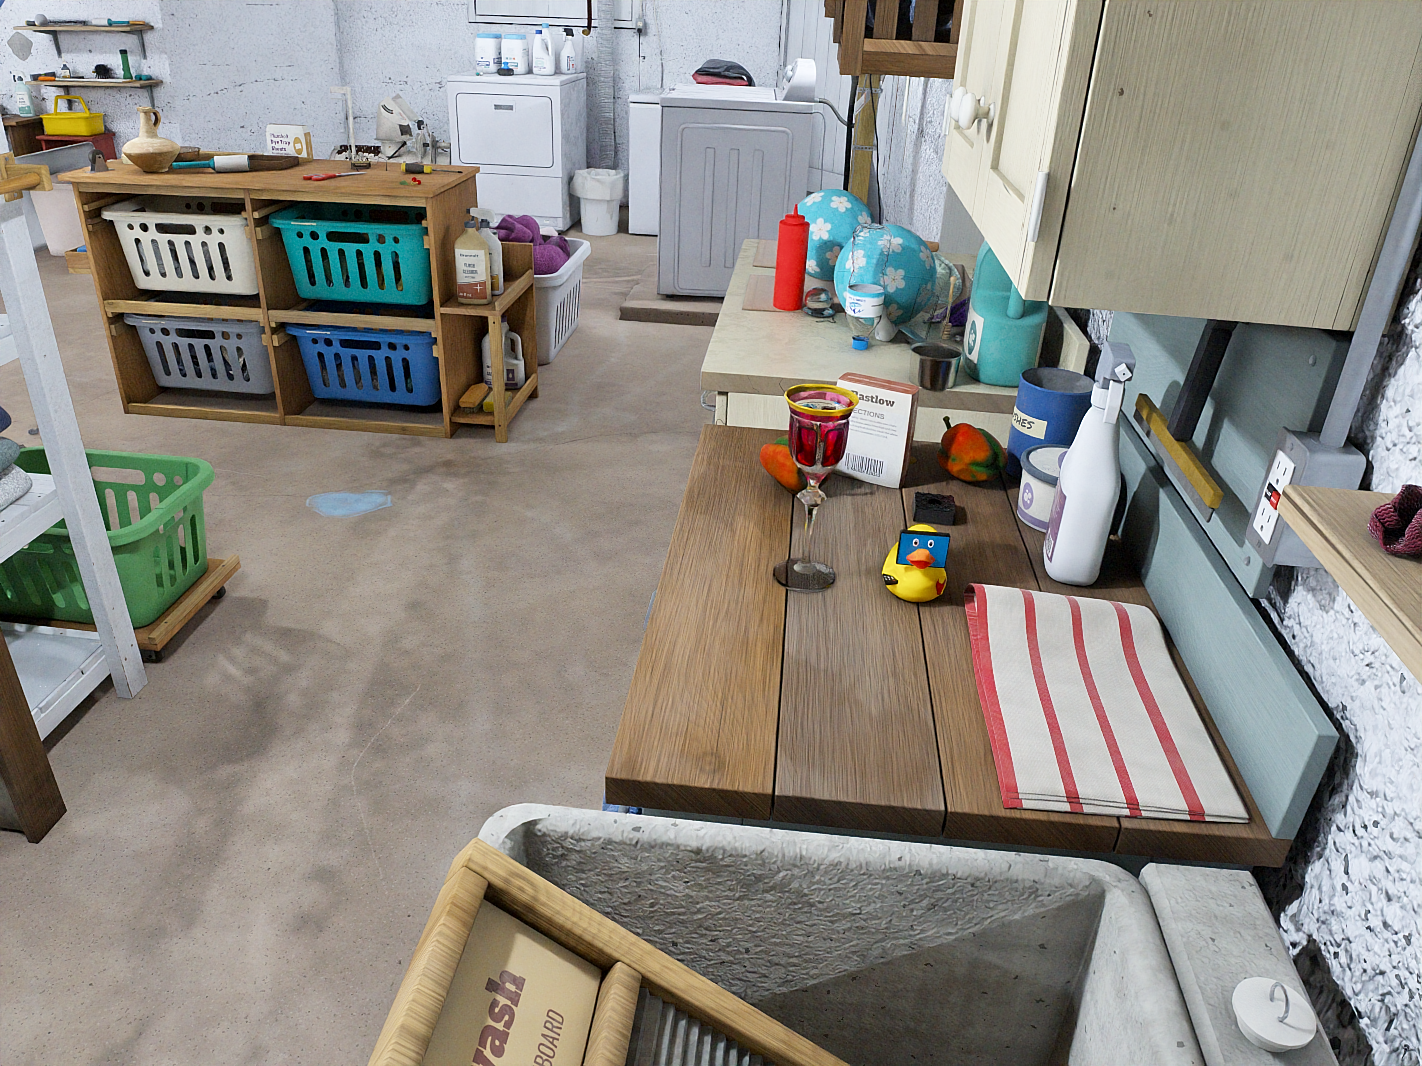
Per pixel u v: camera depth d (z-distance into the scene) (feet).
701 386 5.190
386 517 9.843
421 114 23.037
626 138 22.851
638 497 10.445
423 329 10.958
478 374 12.366
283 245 11.244
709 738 2.907
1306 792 2.543
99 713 7.091
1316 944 2.572
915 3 5.426
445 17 22.014
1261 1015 2.082
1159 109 2.262
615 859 2.612
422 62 22.518
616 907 2.699
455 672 7.723
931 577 3.545
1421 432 2.316
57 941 5.393
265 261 10.891
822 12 20.496
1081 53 2.232
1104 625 3.408
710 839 2.575
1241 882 2.491
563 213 20.504
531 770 6.809
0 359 5.867
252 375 11.667
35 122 20.760
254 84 21.574
